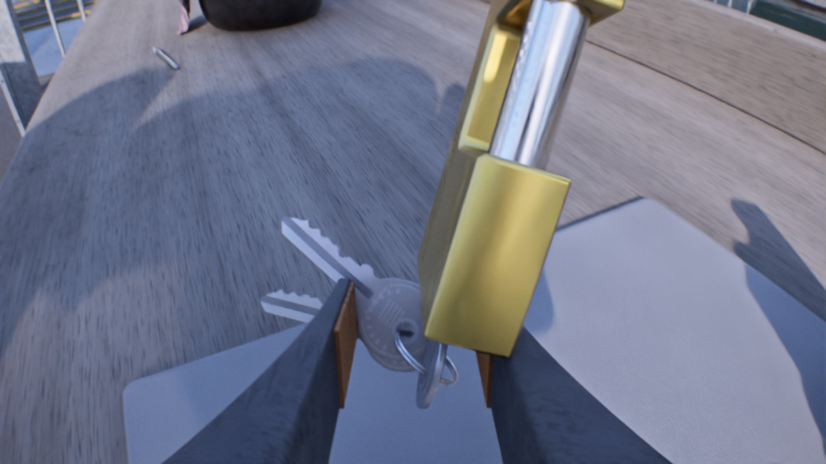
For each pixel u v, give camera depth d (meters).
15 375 0.190
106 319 0.220
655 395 0.178
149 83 0.479
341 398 0.117
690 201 0.290
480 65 0.124
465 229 0.091
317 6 0.644
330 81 0.457
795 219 0.273
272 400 0.081
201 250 0.261
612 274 0.233
